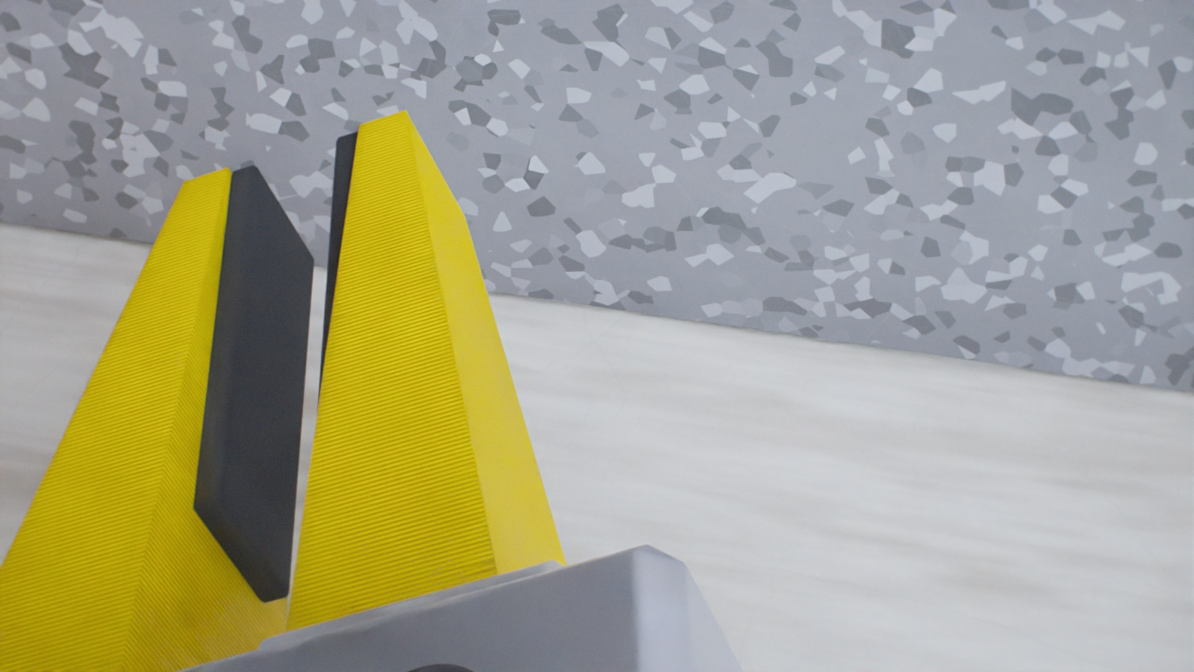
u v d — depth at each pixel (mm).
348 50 250
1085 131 240
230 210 171
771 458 257
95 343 267
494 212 262
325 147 260
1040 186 246
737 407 262
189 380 157
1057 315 258
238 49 252
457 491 137
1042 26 232
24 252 276
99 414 156
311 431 259
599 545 249
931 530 251
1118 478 256
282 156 262
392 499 139
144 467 150
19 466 255
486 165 258
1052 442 260
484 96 251
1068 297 256
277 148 261
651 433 259
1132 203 245
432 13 244
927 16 234
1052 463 258
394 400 146
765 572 247
